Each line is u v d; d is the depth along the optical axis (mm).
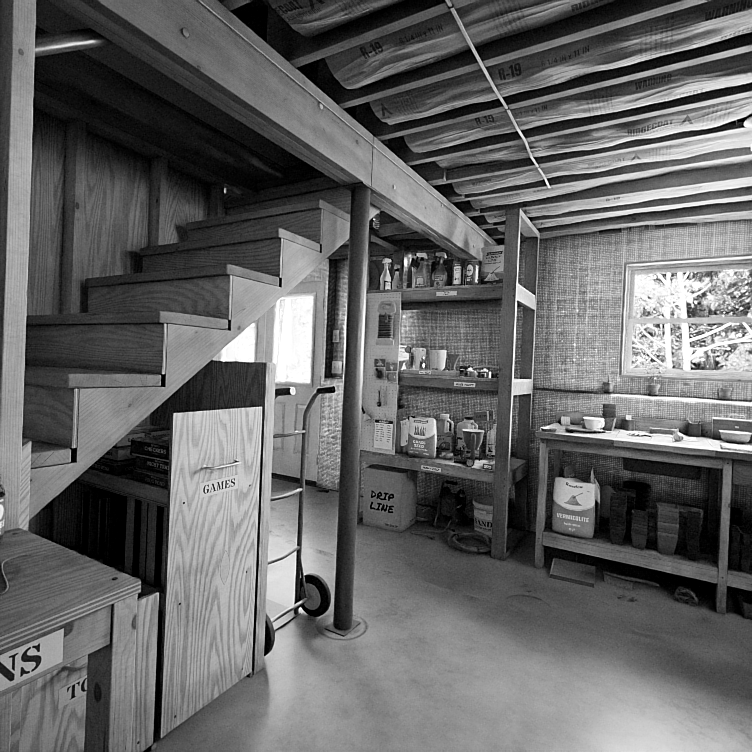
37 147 2014
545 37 1524
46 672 626
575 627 2301
